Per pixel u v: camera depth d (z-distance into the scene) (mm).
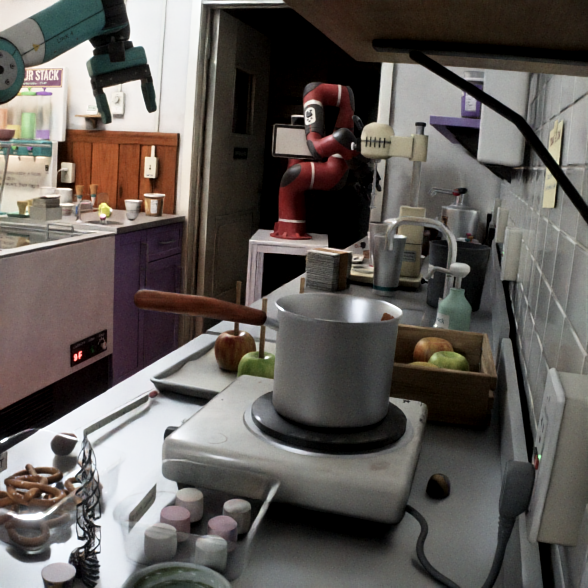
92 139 3897
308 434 749
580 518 458
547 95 1156
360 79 6783
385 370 769
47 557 610
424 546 679
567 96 859
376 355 751
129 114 3835
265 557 645
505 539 508
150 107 1139
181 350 1306
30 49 898
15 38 884
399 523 724
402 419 809
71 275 2777
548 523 465
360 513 690
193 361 1211
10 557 602
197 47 3635
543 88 1276
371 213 3531
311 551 661
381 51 501
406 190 3477
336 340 735
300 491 705
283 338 773
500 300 1544
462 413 1010
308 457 725
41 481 706
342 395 748
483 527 721
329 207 7336
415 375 1016
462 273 1345
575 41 410
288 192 3305
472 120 1843
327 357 740
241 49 4115
